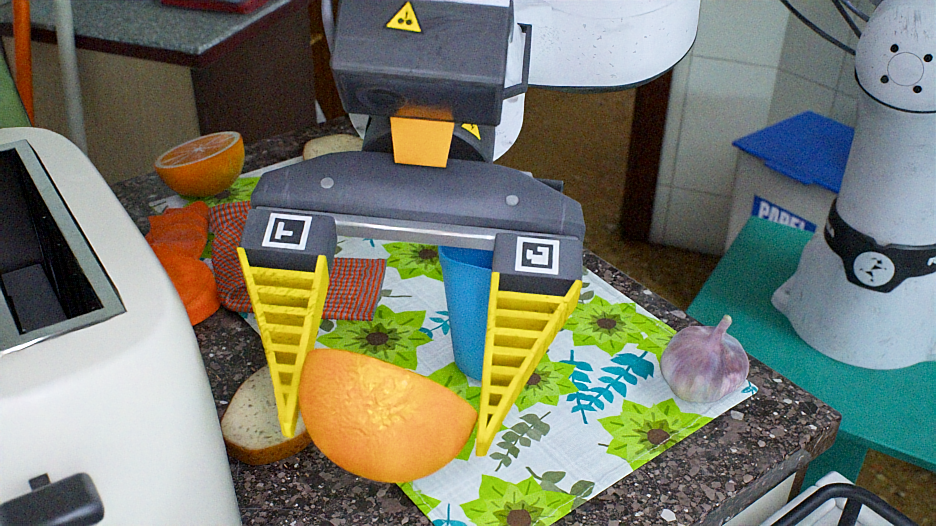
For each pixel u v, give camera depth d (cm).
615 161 281.2
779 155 180.7
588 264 74.2
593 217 253.7
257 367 63.3
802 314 96.7
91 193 44.8
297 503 53.3
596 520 52.5
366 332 66.4
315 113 152.1
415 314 68.2
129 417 35.1
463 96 35.5
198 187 78.6
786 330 97.8
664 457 56.7
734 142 185.5
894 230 85.6
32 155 47.8
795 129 190.5
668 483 54.9
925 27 70.0
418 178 41.4
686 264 235.0
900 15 71.3
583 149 287.6
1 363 34.3
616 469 55.6
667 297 223.1
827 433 59.6
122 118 129.8
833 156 180.7
